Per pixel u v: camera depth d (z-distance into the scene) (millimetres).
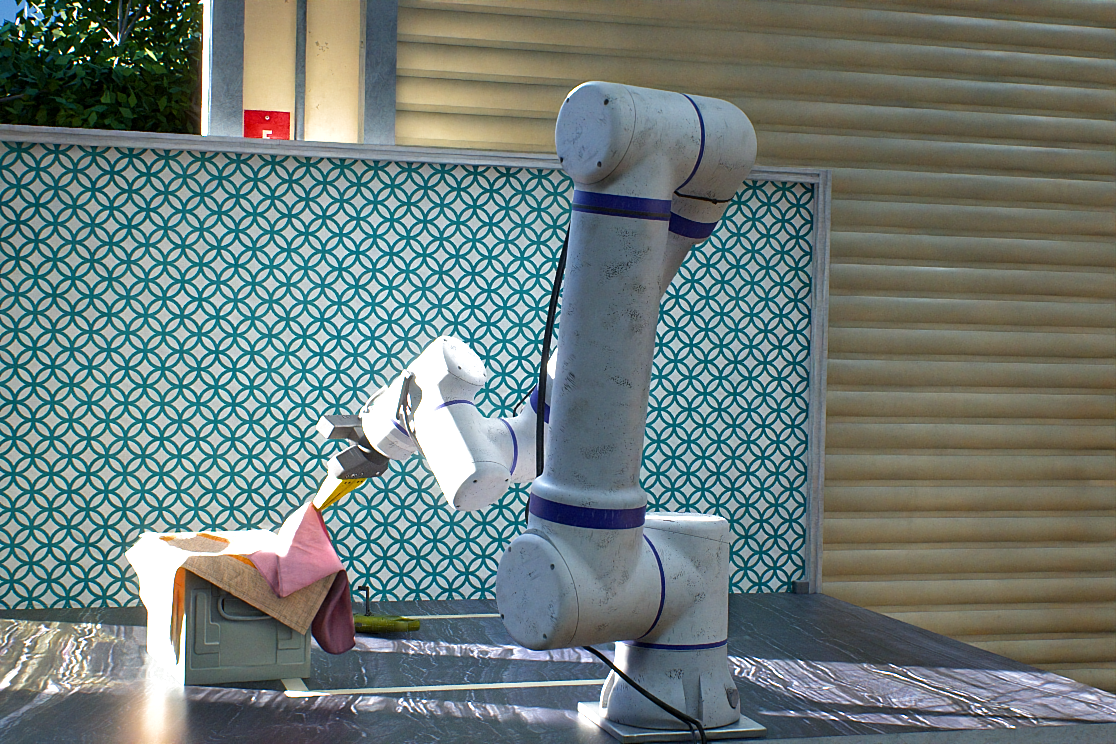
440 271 3505
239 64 3585
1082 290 4172
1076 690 2711
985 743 2419
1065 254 4156
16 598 3282
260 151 3367
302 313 3427
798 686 2694
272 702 2490
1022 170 4128
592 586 2210
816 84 3975
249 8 3686
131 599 3343
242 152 3361
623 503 2215
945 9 4066
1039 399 4147
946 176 4070
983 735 2417
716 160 2237
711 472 3683
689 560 2327
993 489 4120
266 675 2650
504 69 3779
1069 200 4159
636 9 3856
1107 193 4183
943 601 4090
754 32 3939
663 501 3653
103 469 3323
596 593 2213
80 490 3311
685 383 3662
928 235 4066
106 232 3316
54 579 3301
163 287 3348
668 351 3650
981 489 4111
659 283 2220
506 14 3783
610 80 3847
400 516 3492
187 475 3369
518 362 3556
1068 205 4164
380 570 3482
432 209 3498
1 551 3272
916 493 4064
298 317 3424
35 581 3291
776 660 2915
